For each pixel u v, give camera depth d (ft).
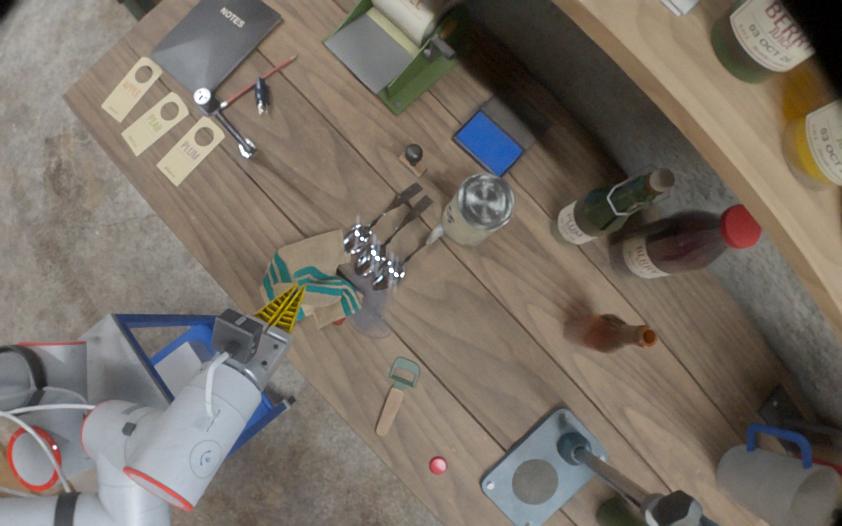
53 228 5.142
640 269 2.089
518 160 2.328
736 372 2.322
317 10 2.373
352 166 2.349
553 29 2.013
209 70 2.324
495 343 2.326
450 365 2.323
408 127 2.355
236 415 1.438
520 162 2.351
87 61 5.200
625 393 2.319
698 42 0.869
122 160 2.350
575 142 2.354
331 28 2.370
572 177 2.349
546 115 2.358
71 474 2.249
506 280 2.334
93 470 2.804
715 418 2.316
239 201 2.344
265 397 4.437
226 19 2.332
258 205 2.344
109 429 1.416
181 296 5.121
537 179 2.348
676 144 1.938
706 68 0.867
